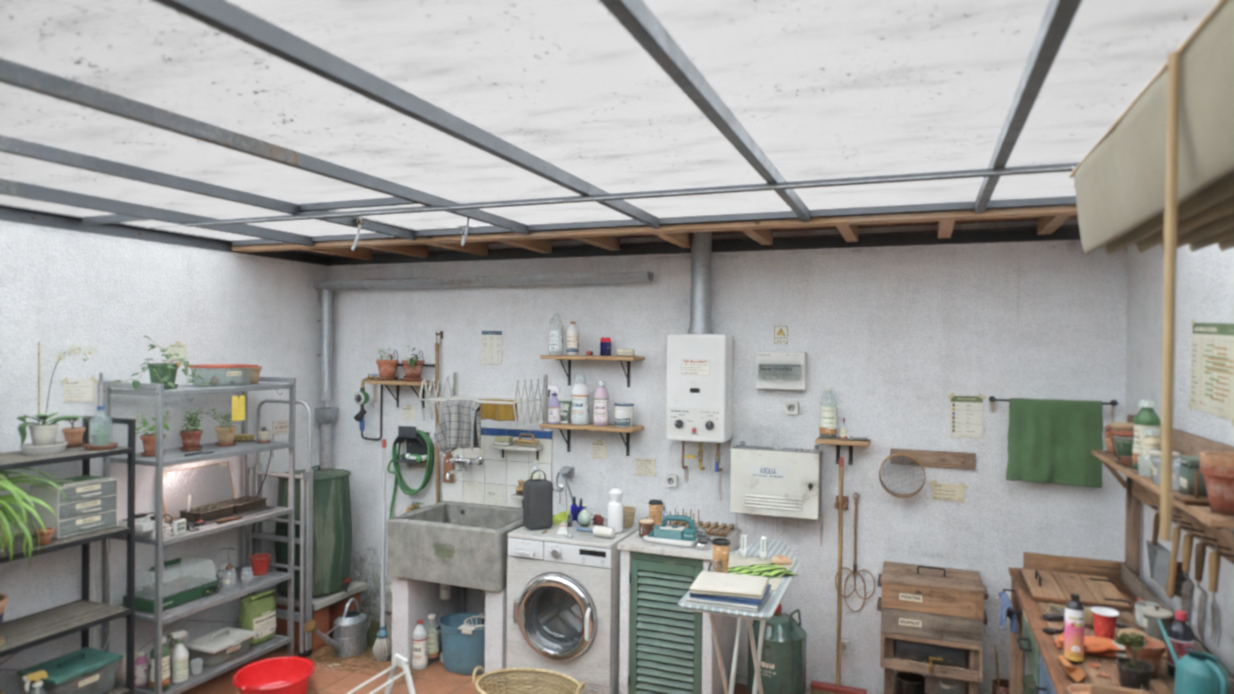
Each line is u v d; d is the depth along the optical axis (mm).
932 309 3905
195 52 1591
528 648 4100
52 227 3628
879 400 3999
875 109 1919
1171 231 1221
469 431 4454
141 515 3823
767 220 3406
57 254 3652
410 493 4963
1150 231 1682
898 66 1626
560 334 4512
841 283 4067
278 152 2325
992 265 3804
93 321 3815
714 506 4321
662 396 4429
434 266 4989
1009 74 1665
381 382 4899
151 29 1476
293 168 2641
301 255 5076
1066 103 1856
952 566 3875
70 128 2173
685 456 4265
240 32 1370
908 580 3643
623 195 2757
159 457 3688
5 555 3128
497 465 4813
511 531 4256
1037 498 3736
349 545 4891
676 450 4400
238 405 4075
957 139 2185
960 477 3860
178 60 1637
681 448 4389
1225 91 1048
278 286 4909
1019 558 3766
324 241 4300
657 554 3859
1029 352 3746
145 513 3846
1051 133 2114
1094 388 3648
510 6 1358
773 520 4200
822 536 4106
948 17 1383
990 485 3811
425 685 4204
